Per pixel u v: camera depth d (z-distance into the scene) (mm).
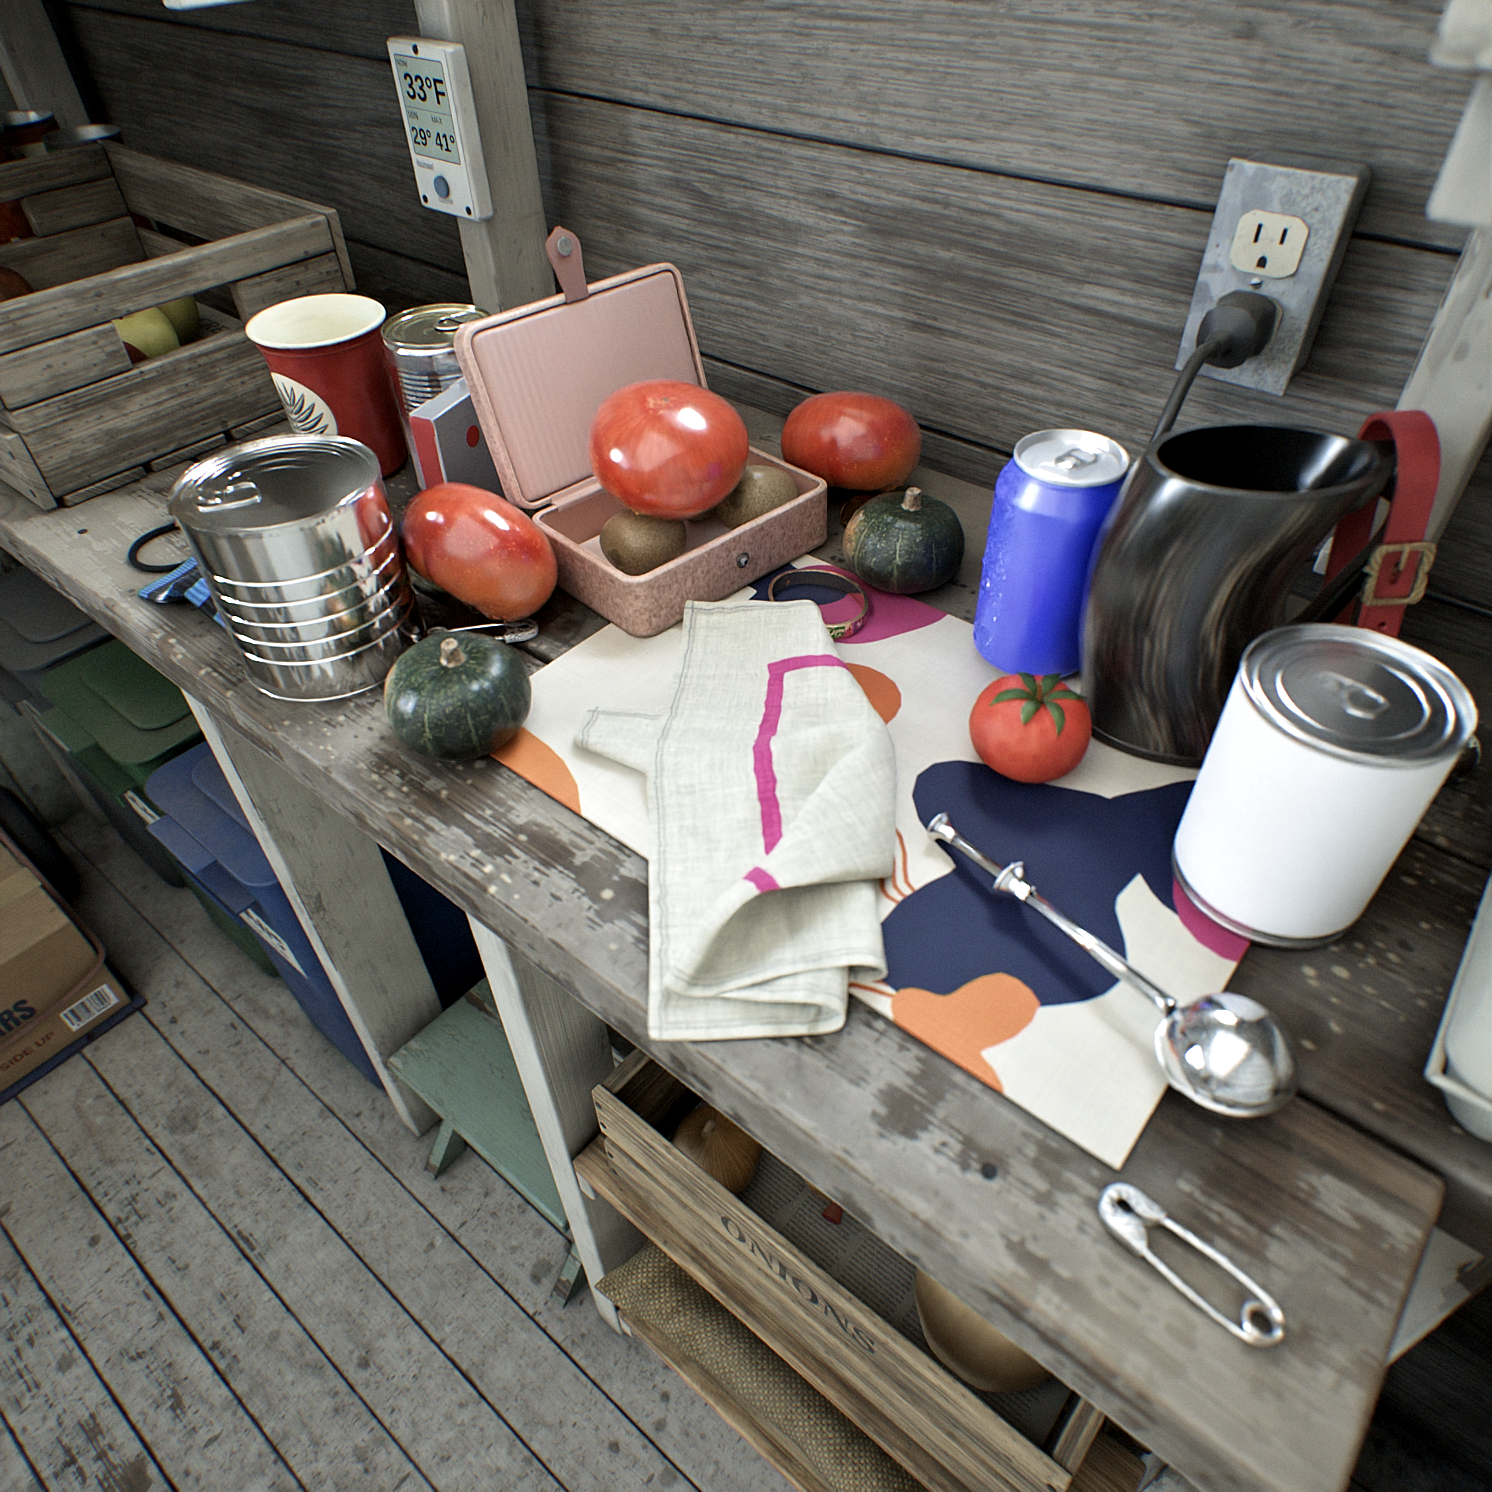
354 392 702
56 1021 1375
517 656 532
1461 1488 1022
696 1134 788
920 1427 667
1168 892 460
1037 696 493
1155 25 543
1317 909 417
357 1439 1071
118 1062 1395
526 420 620
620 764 527
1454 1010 375
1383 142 508
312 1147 1302
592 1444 1063
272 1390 1105
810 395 828
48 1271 1199
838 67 667
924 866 473
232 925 1420
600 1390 1100
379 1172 1277
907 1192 367
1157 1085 392
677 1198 757
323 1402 1096
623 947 447
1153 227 597
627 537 603
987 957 436
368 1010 1124
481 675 508
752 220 773
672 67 746
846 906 444
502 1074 1140
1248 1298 339
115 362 715
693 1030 414
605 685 573
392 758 537
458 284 1044
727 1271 762
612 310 638
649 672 581
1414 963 433
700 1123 795
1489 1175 367
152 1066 1390
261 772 884
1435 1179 367
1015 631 541
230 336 769
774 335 818
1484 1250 379
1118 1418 341
